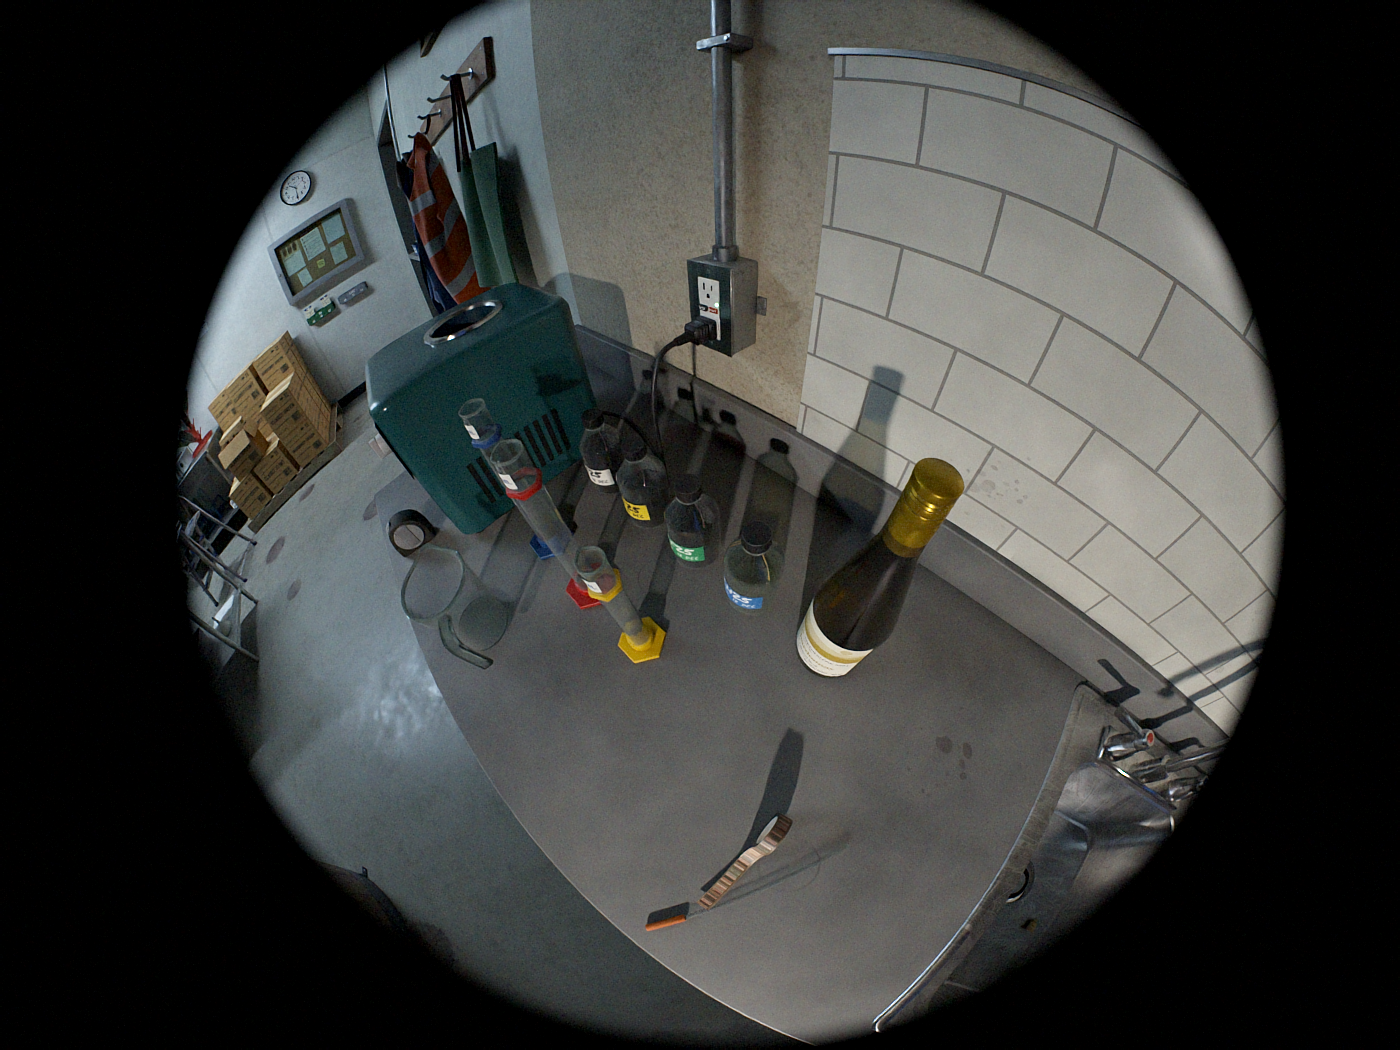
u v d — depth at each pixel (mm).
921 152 197
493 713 349
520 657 398
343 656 1116
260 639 1029
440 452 387
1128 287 149
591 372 794
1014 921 232
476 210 662
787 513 538
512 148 510
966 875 222
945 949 162
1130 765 235
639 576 474
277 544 1480
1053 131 116
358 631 1211
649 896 235
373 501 1735
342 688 1018
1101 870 210
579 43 260
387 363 366
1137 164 84
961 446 349
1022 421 283
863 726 351
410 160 599
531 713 355
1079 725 303
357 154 1287
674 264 478
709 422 630
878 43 144
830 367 410
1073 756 280
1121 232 129
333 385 2351
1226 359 103
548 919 624
